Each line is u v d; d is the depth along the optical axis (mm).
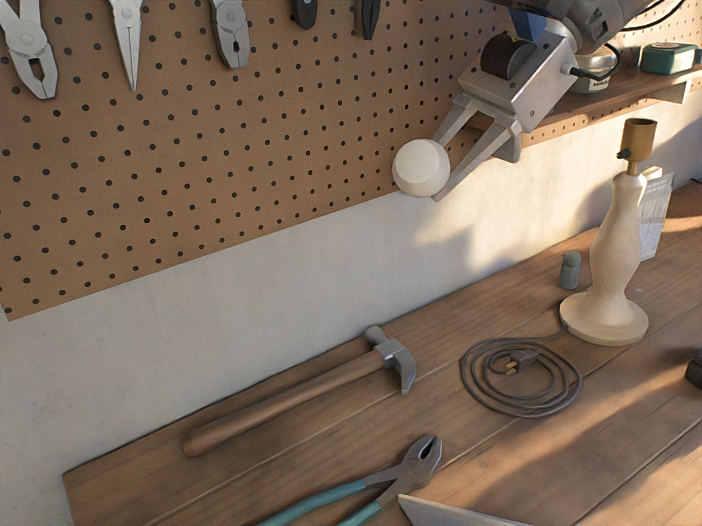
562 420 702
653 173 941
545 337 836
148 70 543
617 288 809
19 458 655
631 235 765
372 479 633
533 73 563
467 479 637
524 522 587
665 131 1161
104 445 712
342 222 782
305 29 591
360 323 883
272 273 750
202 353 739
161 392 728
